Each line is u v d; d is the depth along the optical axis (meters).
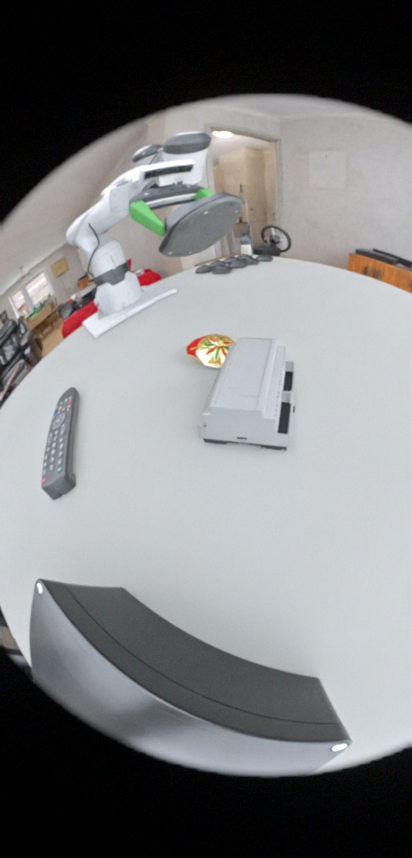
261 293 0.450
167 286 0.582
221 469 0.200
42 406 0.277
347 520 0.169
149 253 1.474
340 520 0.170
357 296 0.455
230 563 0.152
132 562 0.146
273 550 0.158
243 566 0.151
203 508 0.179
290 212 1.294
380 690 0.066
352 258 1.074
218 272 0.589
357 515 0.171
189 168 0.118
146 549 0.155
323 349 0.304
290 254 1.714
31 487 0.177
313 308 0.393
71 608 0.053
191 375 0.278
